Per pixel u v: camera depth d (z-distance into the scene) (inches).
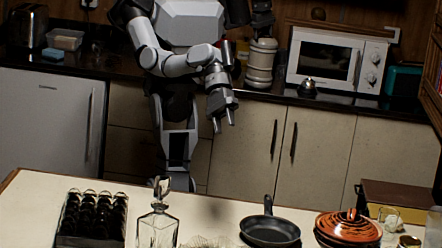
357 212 147.77
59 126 149.39
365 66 147.16
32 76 146.72
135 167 150.90
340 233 93.48
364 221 95.47
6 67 146.90
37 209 100.91
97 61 150.03
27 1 165.60
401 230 107.89
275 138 146.69
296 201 150.28
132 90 146.13
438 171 151.48
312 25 150.29
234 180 150.00
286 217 107.65
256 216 103.47
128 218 101.67
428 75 137.67
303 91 145.22
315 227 96.11
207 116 97.20
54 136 150.12
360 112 142.59
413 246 95.11
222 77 97.07
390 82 147.94
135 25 108.90
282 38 163.50
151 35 108.56
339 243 92.98
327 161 147.24
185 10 112.11
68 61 147.65
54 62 145.87
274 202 150.72
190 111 120.57
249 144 147.49
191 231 100.31
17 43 151.22
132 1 109.83
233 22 119.07
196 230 100.74
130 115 147.70
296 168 148.19
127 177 151.69
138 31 108.41
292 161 147.82
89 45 161.10
